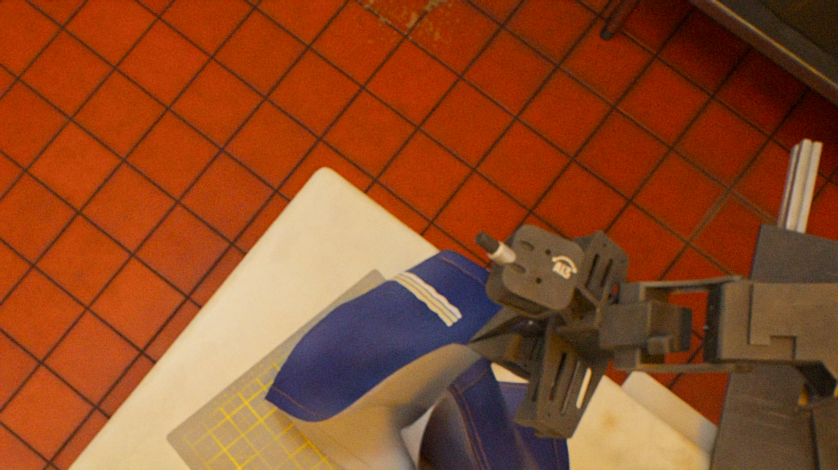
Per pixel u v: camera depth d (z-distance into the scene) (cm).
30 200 173.1
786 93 173.9
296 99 174.9
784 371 79.1
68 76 176.1
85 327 170.0
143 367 168.9
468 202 172.0
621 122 173.6
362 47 176.1
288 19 177.0
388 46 176.1
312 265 83.5
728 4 148.7
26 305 170.6
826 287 42.2
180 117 175.0
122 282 171.0
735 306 43.7
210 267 171.2
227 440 81.4
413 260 83.5
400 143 173.6
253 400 81.8
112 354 169.3
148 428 81.9
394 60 175.7
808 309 42.5
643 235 170.8
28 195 173.2
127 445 81.7
